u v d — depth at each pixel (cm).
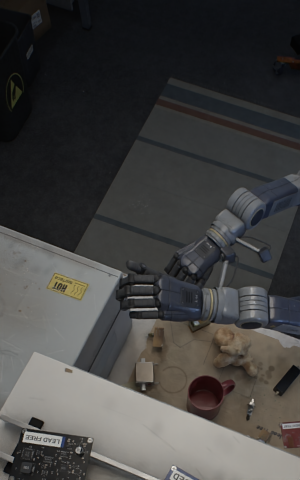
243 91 252.0
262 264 213.7
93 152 231.8
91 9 268.4
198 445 55.6
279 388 106.7
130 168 229.0
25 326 84.8
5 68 205.4
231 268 212.1
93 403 56.7
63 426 55.5
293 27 272.2
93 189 223.9
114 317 95.6
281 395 108.1
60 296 87.3
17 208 217.8
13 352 83.0
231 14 273.3
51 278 88.5
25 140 232.2
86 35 260.7
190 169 230.8
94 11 268.0
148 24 266.6
